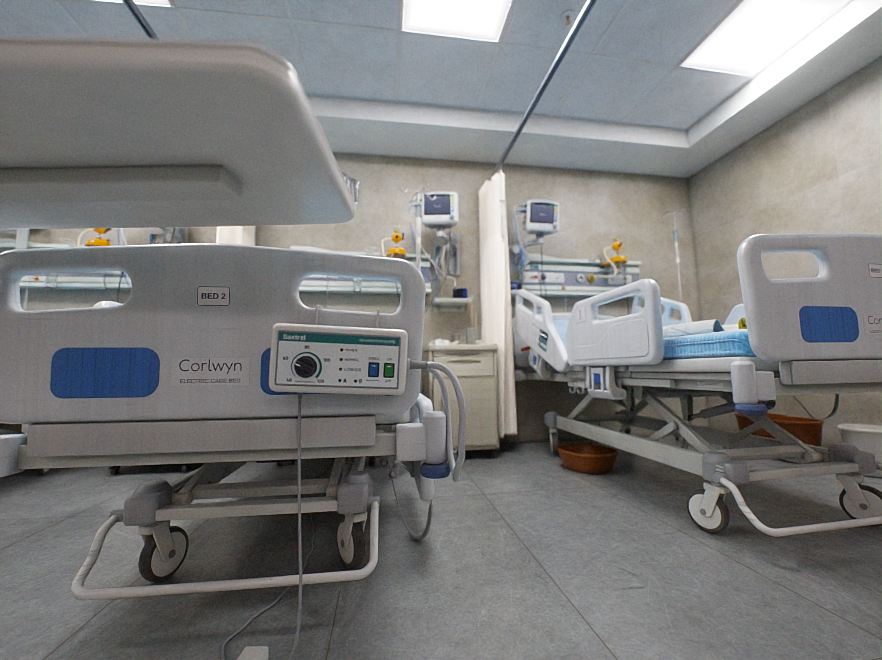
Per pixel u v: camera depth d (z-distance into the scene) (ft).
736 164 10.238
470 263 10.559
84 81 1.218
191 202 2.131
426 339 10.159
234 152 1.651
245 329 2.752
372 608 3.173
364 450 2.939
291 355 2.420
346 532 3.803
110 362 2.595
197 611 3.131
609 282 10.894
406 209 10.443
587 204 11.293
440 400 8.326
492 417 8.459
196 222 2.420
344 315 2.868
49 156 1.638
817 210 8.269
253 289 2.783
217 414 2.680
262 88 1.276
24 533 4.632
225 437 2.672
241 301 2.763
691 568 3.705
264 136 1.542
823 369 3.487
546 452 8.994
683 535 4.440
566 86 8.647
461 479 6.902
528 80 8.457
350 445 2.795
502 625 2.938
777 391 3.549
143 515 3.293
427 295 10.285
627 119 9.829
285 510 3.493
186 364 2.672
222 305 2.740
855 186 7.561
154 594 2.843
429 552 4.151
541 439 10.351
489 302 9.604
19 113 1.357
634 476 6.894
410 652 2.664
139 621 2.994
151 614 3.085
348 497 3.564
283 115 1.416
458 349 8.522
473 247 10.620
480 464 7.965
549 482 6.635
